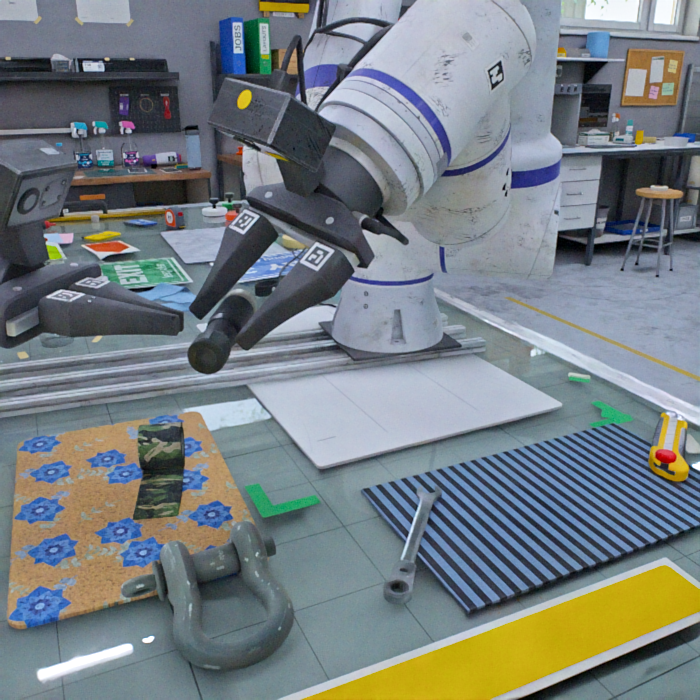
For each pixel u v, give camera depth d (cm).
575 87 511.1
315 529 75.0
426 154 47.1
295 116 40.0
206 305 48.8
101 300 46.2
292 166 45.1
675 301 456.1
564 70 554.5
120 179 375.1
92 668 56.9
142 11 410.7
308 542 72.8
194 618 57.1
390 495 78.6
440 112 46.8
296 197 48.2
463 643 57.3
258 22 412.3
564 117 534.9
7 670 56.6
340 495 81.2
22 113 401.6
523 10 48.8
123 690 54.8
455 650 56.6
